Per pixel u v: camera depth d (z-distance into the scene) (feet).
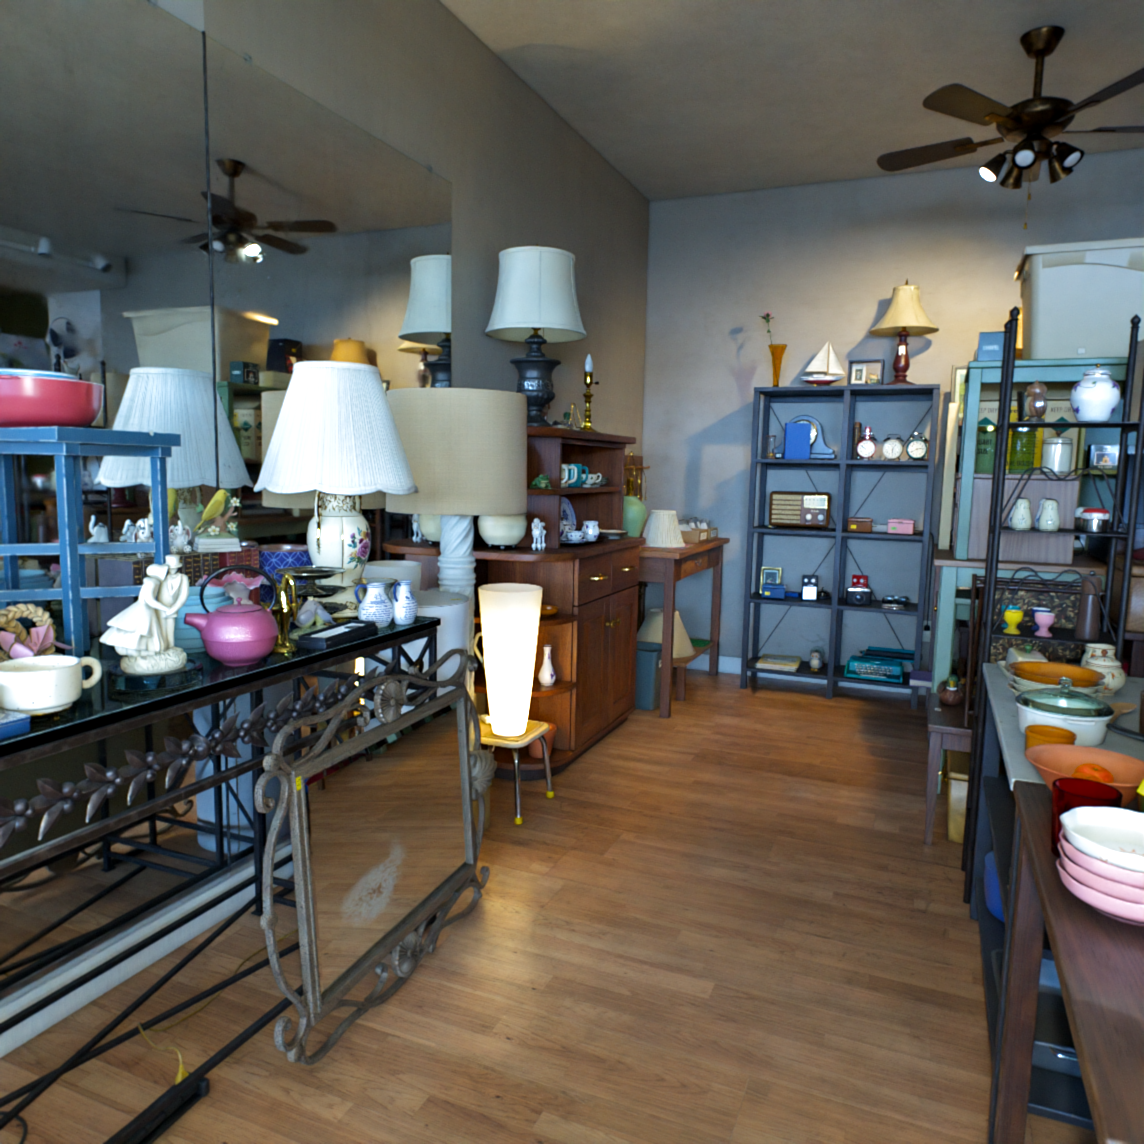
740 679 15.993
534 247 10.021
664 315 16.277
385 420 6.689
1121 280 9.481
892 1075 5.522
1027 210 13.762
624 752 11.726
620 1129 5.023
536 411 10.646
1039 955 4.337
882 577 15.226
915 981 6.554
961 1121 5.140
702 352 16.066
